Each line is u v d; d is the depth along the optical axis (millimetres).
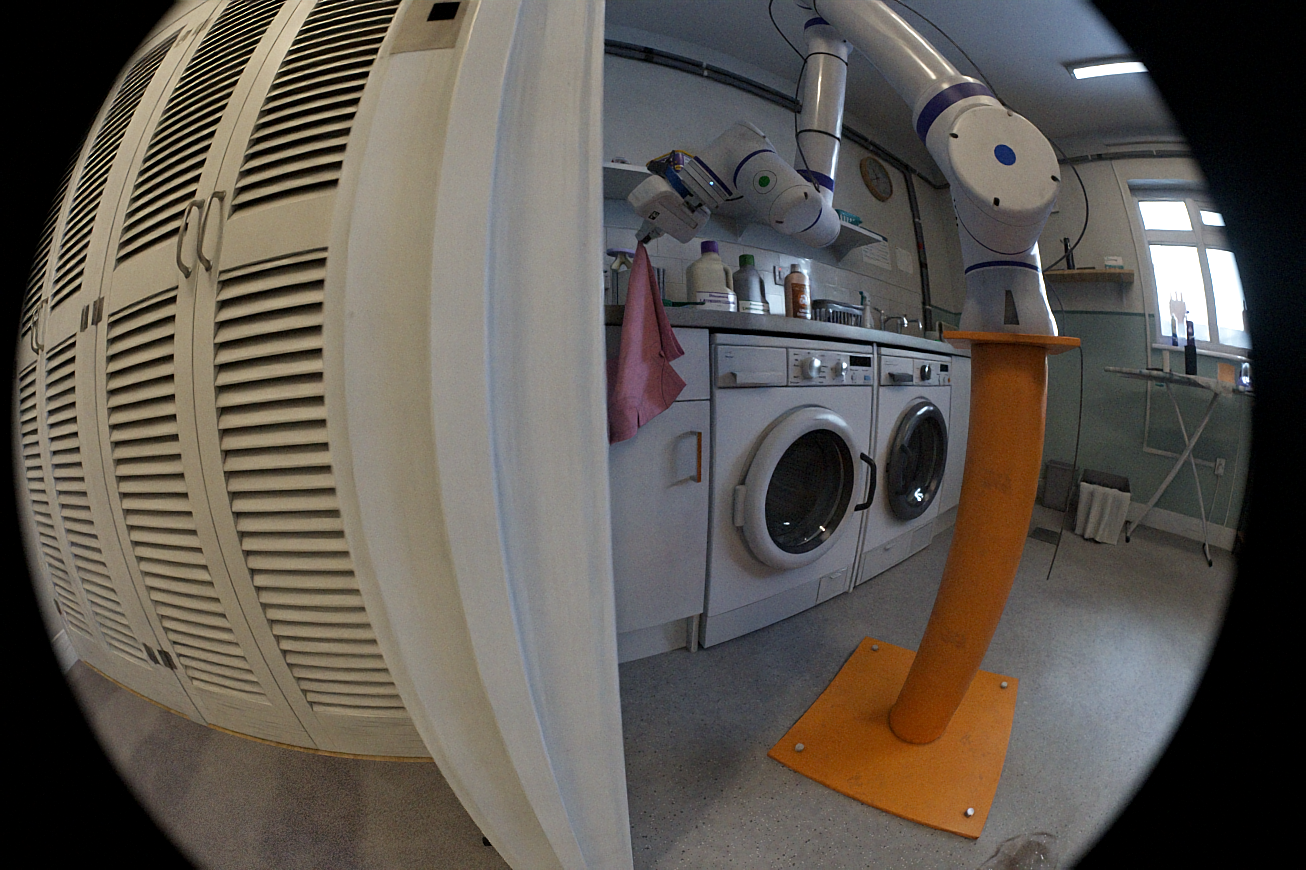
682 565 909
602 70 180
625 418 718
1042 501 1493
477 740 199
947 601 504
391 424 168
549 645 209
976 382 473
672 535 888
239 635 389
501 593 184
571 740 224
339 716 472
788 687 796
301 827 234
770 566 979
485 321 168
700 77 1369
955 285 2201
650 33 1250
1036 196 212
